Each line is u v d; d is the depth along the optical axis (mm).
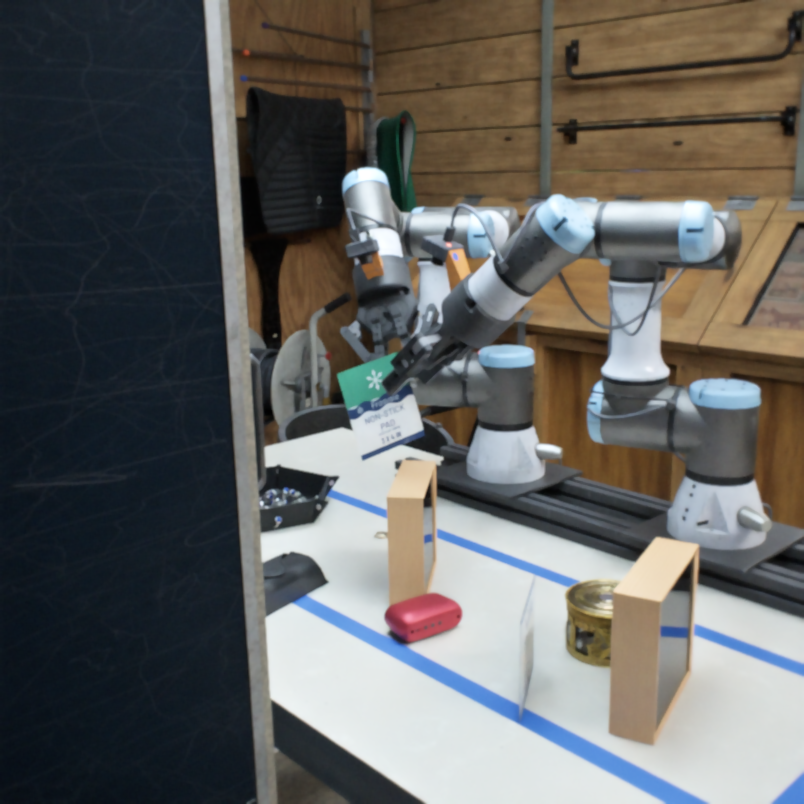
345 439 1953
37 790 594
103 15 547
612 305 1275
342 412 3176
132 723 637
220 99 611
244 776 715
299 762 1000
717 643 1093
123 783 639
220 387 645
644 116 3677
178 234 604
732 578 1216
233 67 4084
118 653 620
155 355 605
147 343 600
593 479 3287
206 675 675
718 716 950
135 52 564
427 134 4484
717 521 1247
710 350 2810
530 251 989
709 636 1110
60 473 572
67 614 590
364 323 1234
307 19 4318
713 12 3412
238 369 654
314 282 4587
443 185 4472
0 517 550
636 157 3734
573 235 966
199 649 667
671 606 922
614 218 1026
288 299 4491
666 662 928
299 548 1394
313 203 4112
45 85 530
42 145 534
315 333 3667
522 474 1516
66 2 531
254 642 703
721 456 1231
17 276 535
